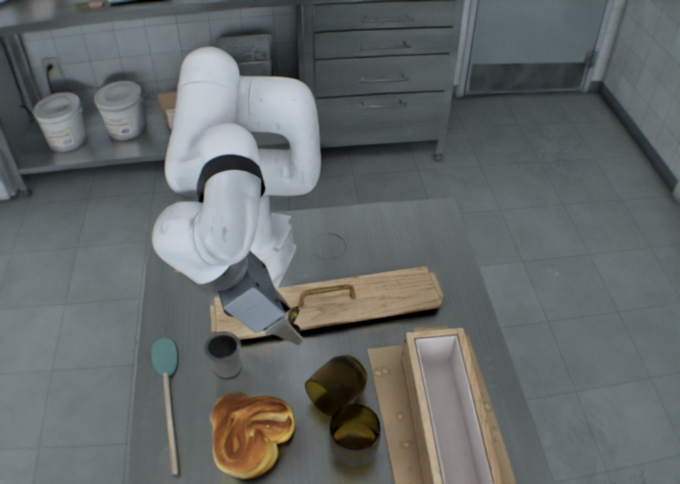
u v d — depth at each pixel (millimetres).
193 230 673
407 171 2761
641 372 2019
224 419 941
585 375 2017
